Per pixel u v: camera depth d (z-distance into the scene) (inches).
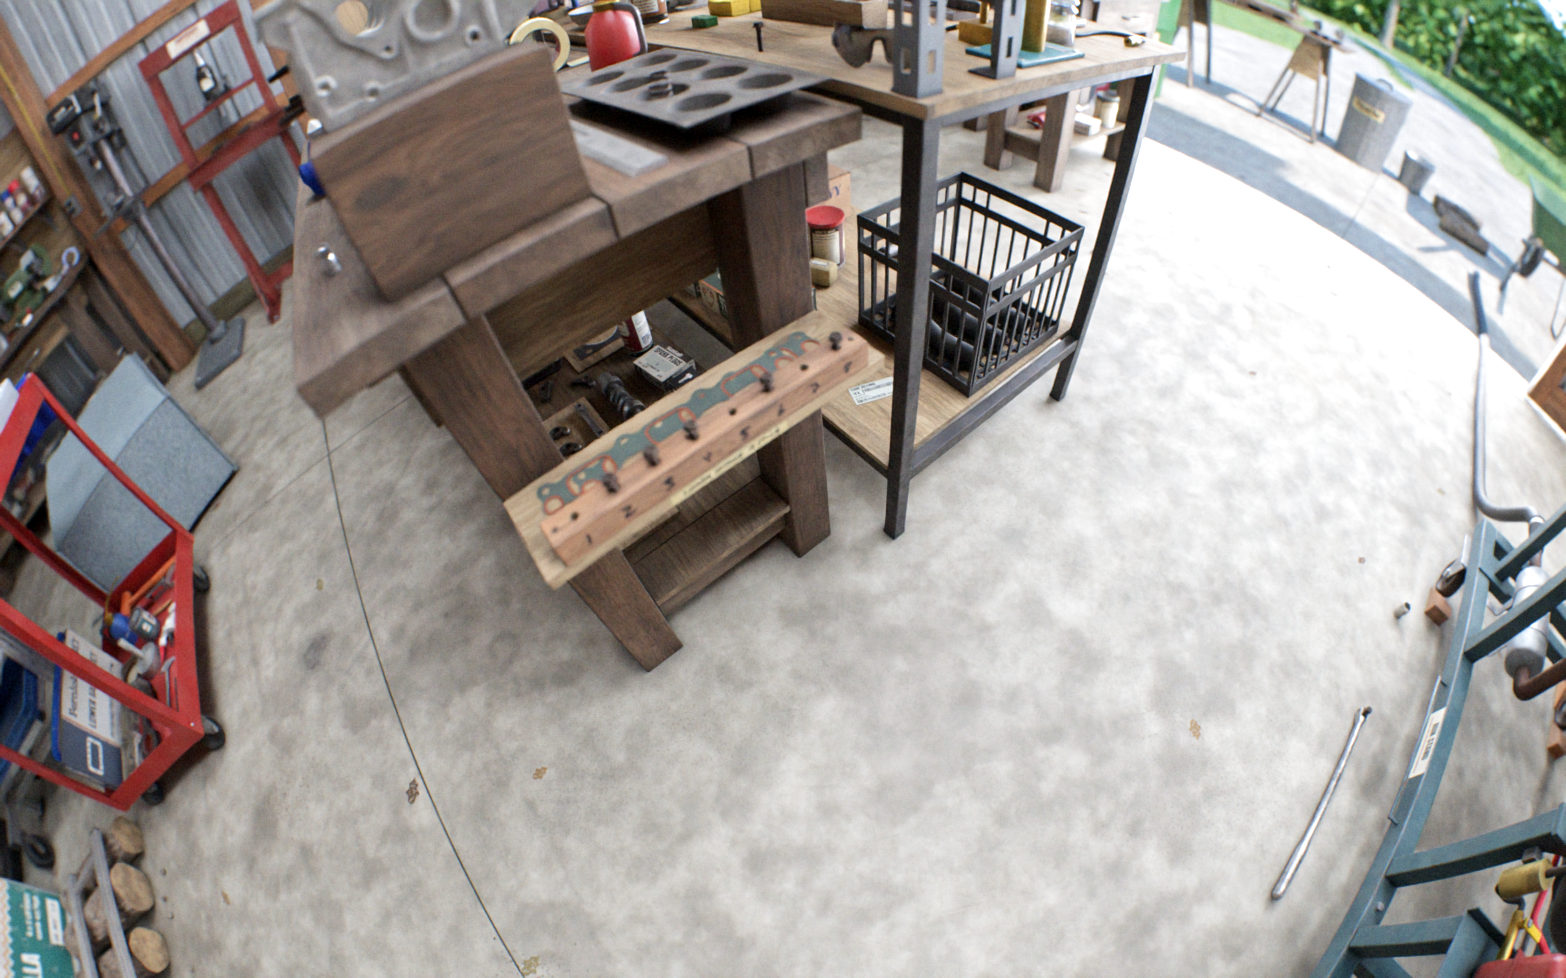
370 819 36.08
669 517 41.45
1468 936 13.33
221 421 67.13
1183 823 34.21
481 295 16.70
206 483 54.80
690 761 39.43
